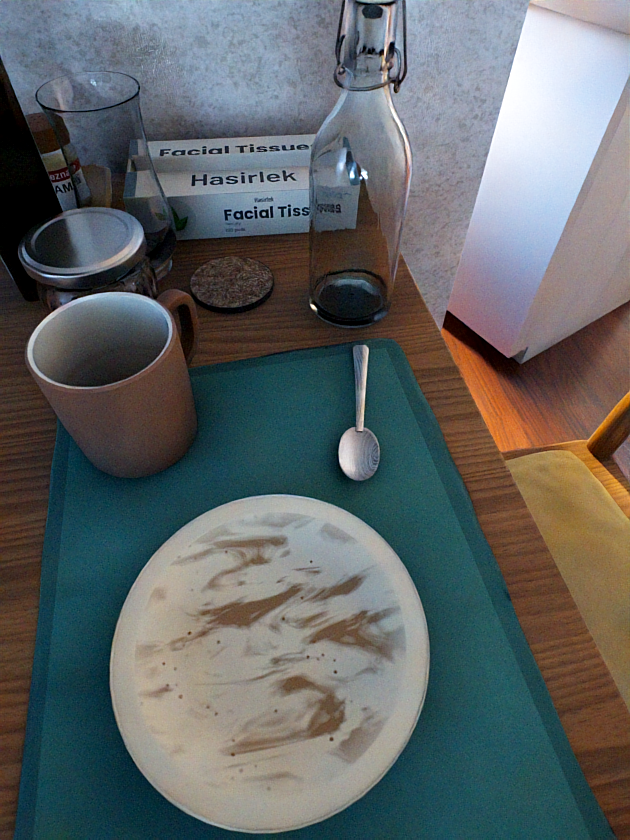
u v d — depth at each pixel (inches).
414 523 12.86
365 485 13.52
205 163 19.79
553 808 9.40
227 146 21.24
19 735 10.06
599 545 22.65
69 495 13.24
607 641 20.32
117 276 13.98
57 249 14.04
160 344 13.36
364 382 15.17
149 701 9.72
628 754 9.98
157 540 12.50
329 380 15.72
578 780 9.66
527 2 21.27
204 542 11.68
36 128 18.00
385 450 14.18
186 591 11.23
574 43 34.06
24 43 19.18
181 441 13.25
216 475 13.66
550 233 41.76
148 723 9.45
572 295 50.96
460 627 11.35
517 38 22.24
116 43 19.71
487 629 11.32
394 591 10.97
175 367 11.71
